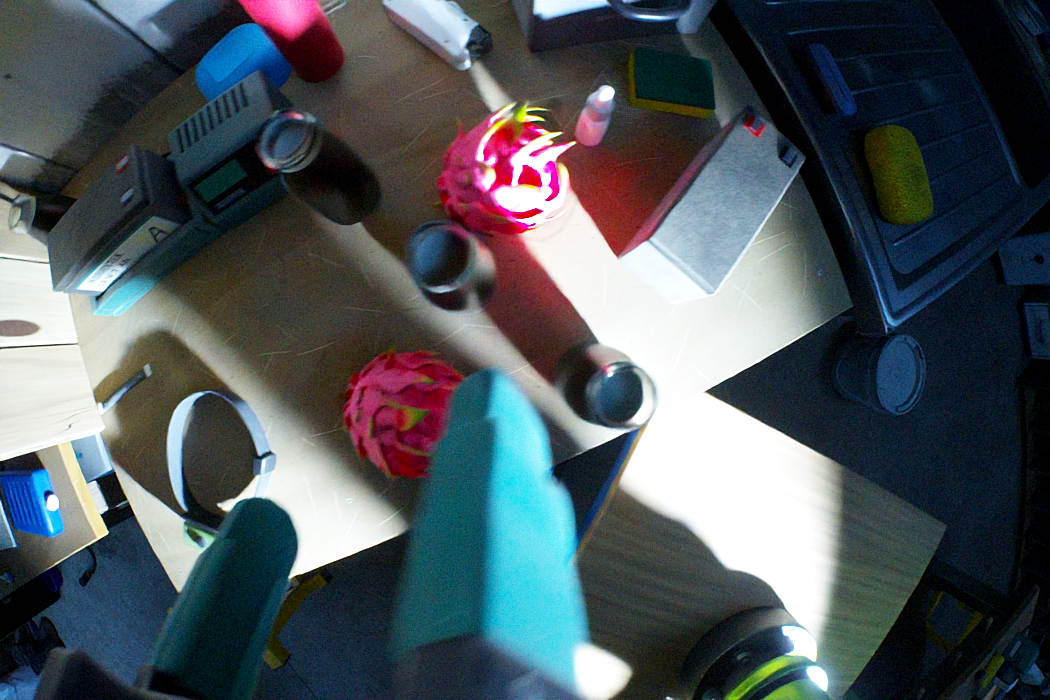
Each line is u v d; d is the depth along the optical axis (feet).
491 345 1.254
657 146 1.243
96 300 1.025
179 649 0.250
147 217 0.896
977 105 1.266
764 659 1.271
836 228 1.308
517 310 1.252
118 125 1.102
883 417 4.446
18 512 0.995
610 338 1.272
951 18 1.782
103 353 1.170
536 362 1.265
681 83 1.157
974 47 1.754
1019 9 1.086
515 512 0.233
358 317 1.227
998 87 1.760
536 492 0.270
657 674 1.452
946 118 1.257
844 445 4.428
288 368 1.223
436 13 1.090
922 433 4.513
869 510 1.464
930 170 1.263
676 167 1.251
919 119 1.248
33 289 0.932
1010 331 4.569
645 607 1.425
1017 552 4.884
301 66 1.053
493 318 1.250
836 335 4.333
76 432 1.026
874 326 1.321
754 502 1.423
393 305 1.231
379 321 1.231
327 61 1.086
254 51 1.006
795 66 1.186
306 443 1.241
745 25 1.166
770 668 1.170
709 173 0.950
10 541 1.066
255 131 0.941
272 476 1.240
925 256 1.281
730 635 1.355
